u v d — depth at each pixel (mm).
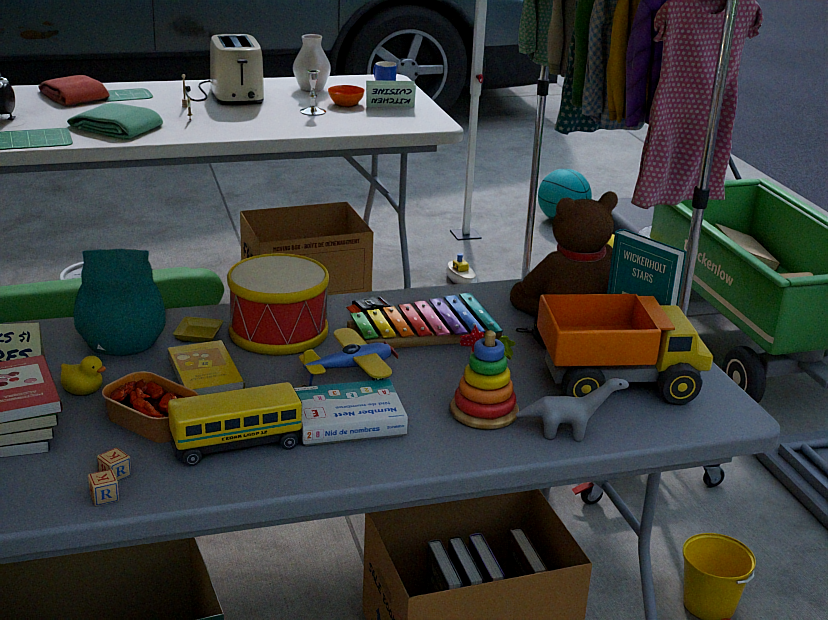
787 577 2902
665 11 2658
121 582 2511
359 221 4230
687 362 2180
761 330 3499
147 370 2229
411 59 5996
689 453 2077
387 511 2611
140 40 5543
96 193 5150
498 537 2755
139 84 4094
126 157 3471
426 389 2209
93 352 2285
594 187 5519
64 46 5455
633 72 2821
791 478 3238
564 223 2390
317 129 3700
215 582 2788
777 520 3122
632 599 2799
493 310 2540
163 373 2221
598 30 2970
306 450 1998
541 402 2058
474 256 4688
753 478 3303
